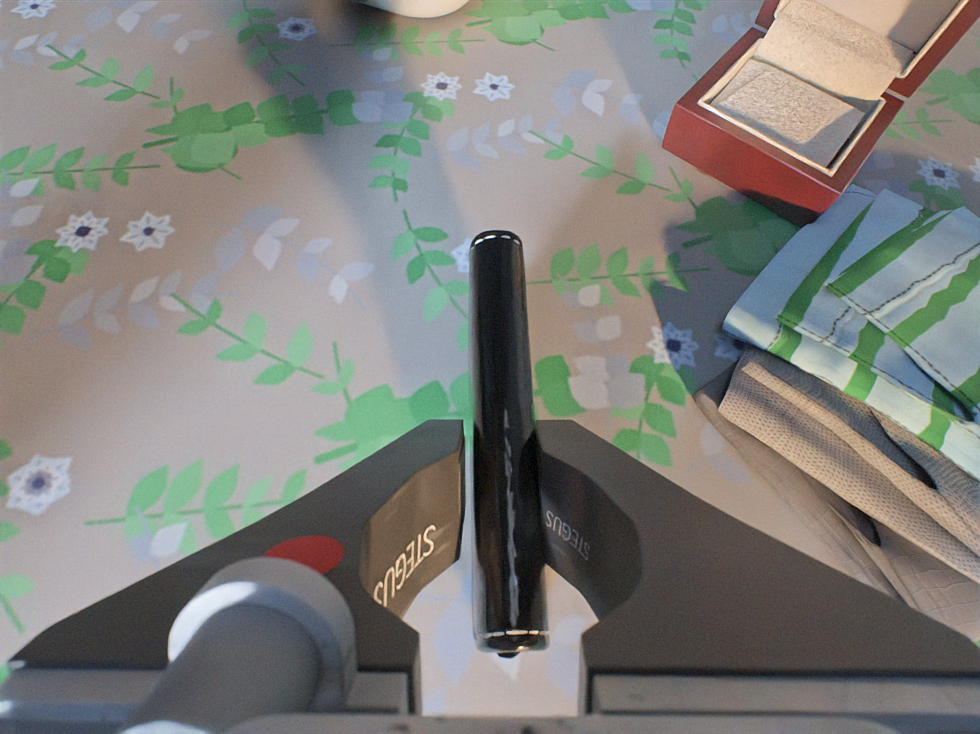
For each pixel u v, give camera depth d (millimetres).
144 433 177
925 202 237
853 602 63
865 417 174
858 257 201
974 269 194
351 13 276
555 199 228
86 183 221
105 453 174
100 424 178
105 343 190
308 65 257
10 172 221
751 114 227
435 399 187
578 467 101
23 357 187
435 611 158
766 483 179
